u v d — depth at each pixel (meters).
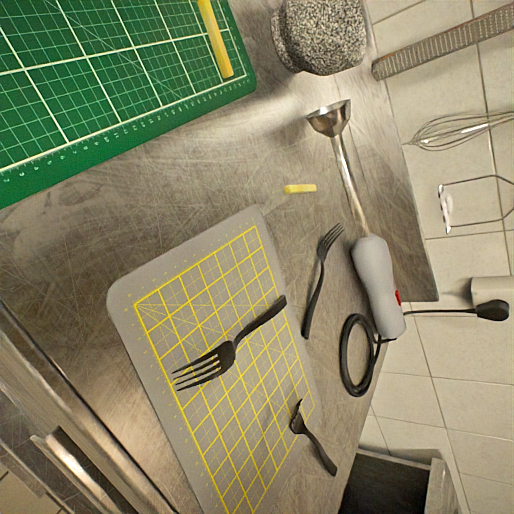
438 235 0.738
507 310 0.683
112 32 0.293
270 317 0.410
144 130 0.310
